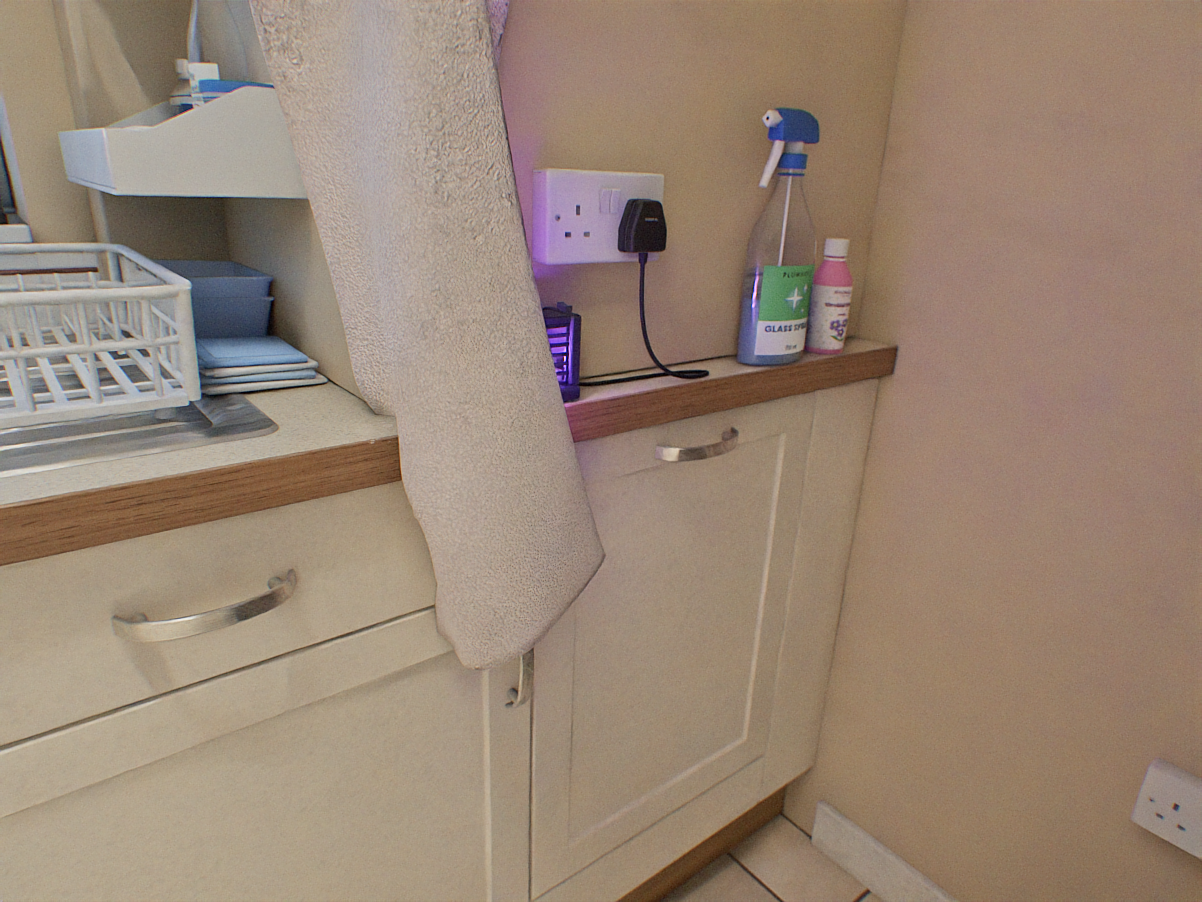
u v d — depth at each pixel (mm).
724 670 1094
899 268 1061
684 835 1150
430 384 589
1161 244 823
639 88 765
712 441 919
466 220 556
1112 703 949
